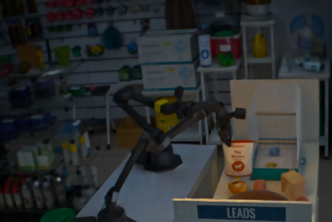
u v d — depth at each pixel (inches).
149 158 117.88
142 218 98.98
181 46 174.62
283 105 114.70
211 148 121.10
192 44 176.28
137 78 197.52
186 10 179.96
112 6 190.70
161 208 101.32
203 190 166.83
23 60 145.68
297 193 95.96
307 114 114.49
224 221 74.29
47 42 196.82
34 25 196.06
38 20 197.39
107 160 191.28
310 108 113.74
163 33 180.89
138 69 195.85
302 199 92.67
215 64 173.78
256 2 166.06
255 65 190.47
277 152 111.03
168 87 182.11
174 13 181.20
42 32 199.95
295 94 113.02
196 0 171.82
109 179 113.15
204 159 116.79
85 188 157.26
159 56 177.90
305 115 114.69
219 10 169.87
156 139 92.86
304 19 180.23
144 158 117.24
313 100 112.80
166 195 105.23
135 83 195.74
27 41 203.94
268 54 175.78
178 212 75.12
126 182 111.29
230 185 100.40
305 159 108.43
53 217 142.32
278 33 184.39
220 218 74.17
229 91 197.66
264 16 169.27
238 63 172.60
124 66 197.64
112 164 188.16
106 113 197.35
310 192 99.09
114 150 197.85
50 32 198.38
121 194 107.25
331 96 190.81
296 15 180.17
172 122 190.70
